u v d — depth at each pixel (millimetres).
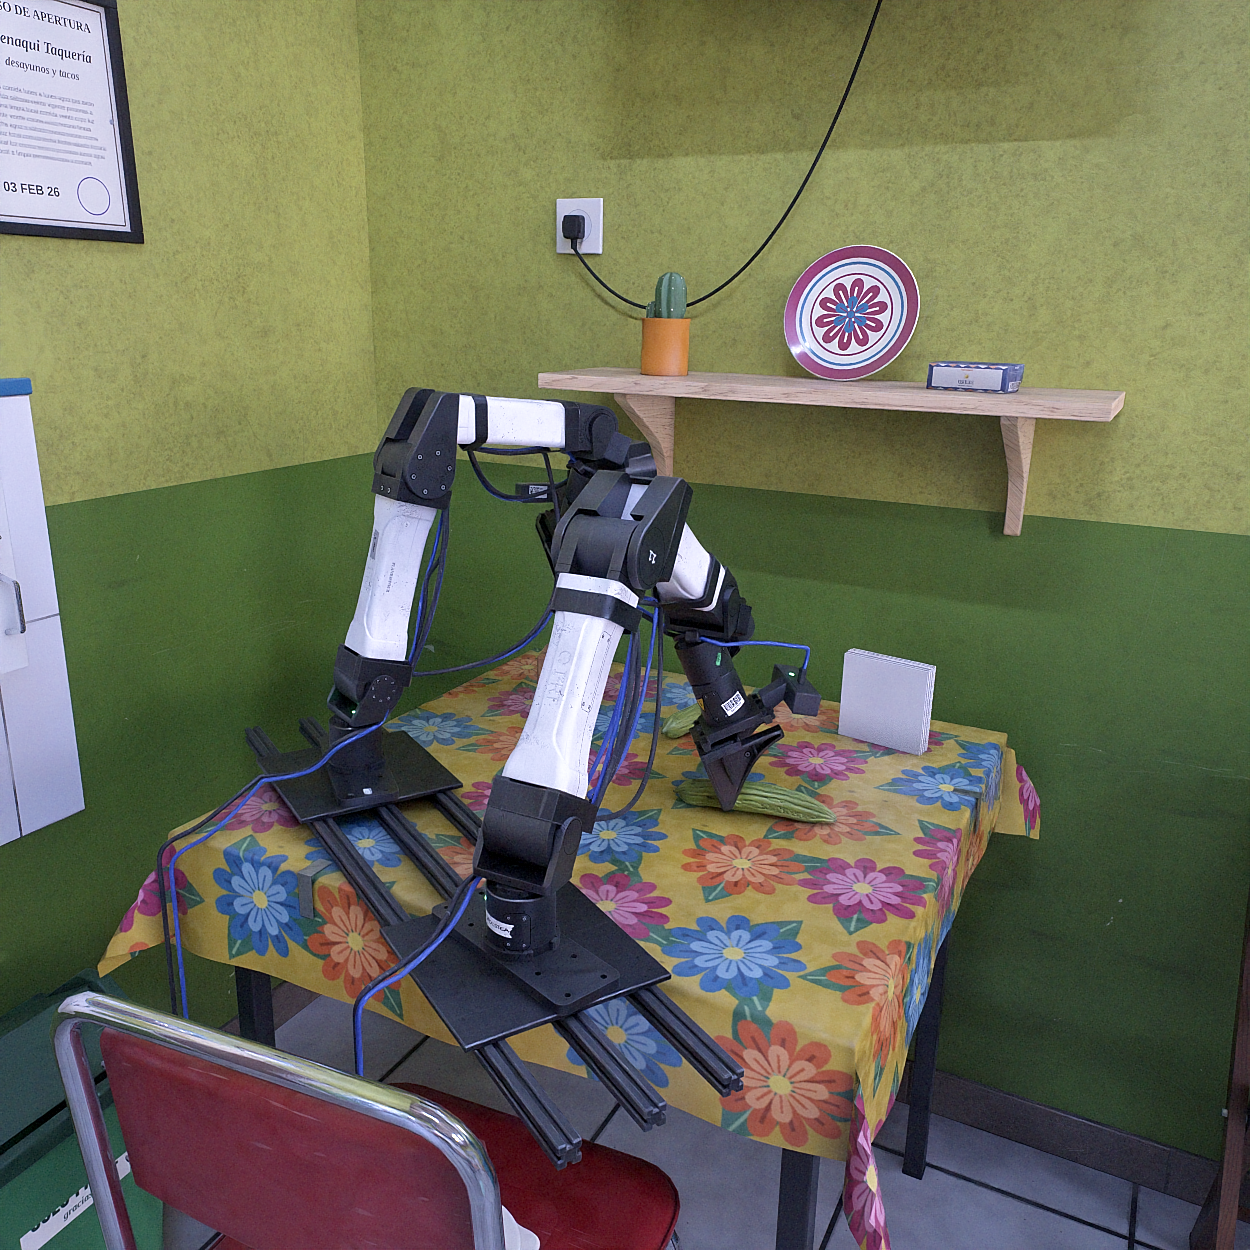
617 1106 1923
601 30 1722
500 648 2109
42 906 1616
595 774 1433
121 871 1731
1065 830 1703
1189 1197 1754
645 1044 1021
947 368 1482
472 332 1963
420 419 1277
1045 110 1477
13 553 1485
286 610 1965
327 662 2083
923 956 1154
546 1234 1098
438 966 975
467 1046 874
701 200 1716
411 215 1960
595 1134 1859
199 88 1649
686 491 1065
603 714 1639
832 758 1499
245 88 1723
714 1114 995
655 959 991
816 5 1573
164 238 1631
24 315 1459
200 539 1769
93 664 1628
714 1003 979
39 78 1431
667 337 1647
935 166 1554
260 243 1792
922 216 1577
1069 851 1708
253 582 1884
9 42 1392
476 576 2092
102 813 1682
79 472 1562
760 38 1618
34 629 1528
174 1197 906
